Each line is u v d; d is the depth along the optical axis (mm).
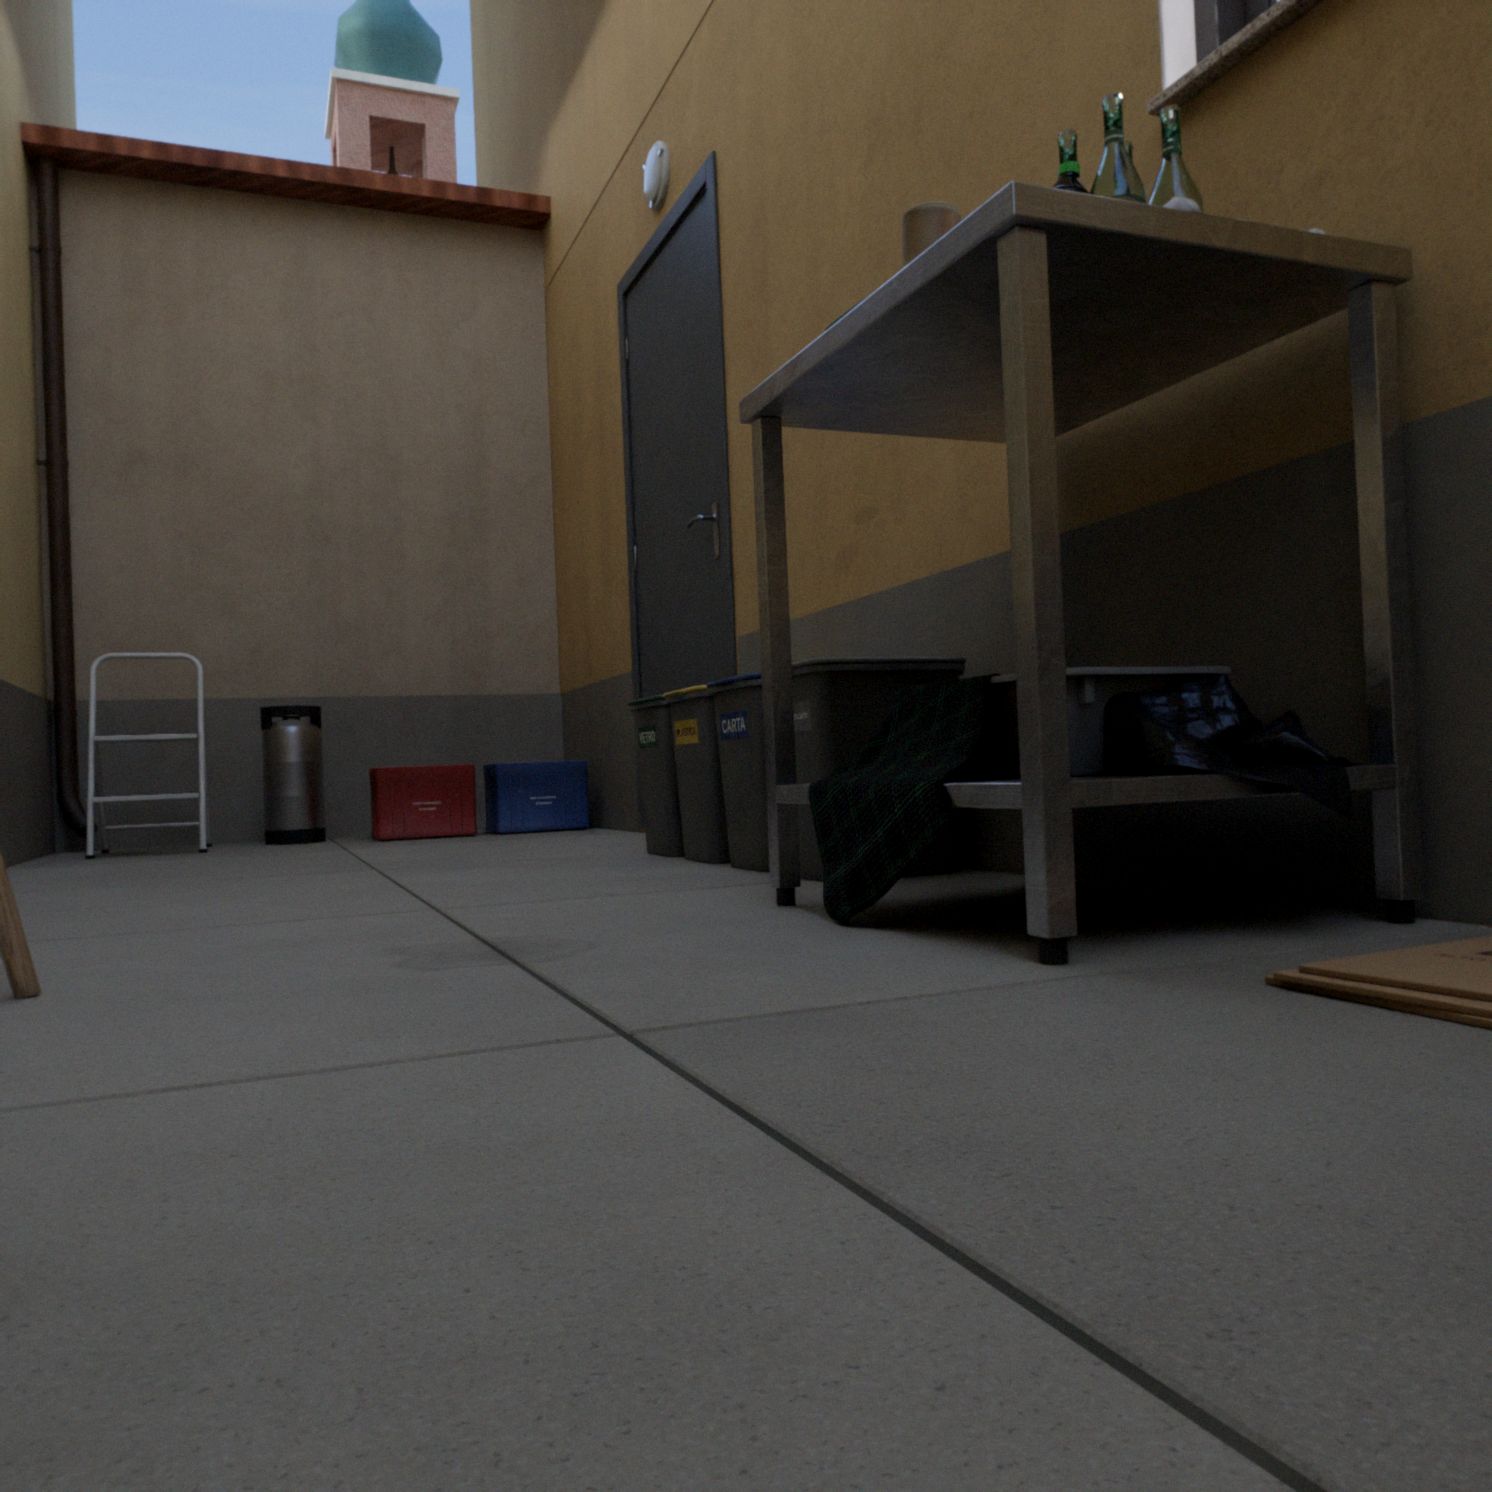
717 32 3744
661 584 4437
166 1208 664
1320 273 1498
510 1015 1168
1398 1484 371
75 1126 837
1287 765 1455
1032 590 1320
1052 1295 511
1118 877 2124
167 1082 954
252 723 5398
